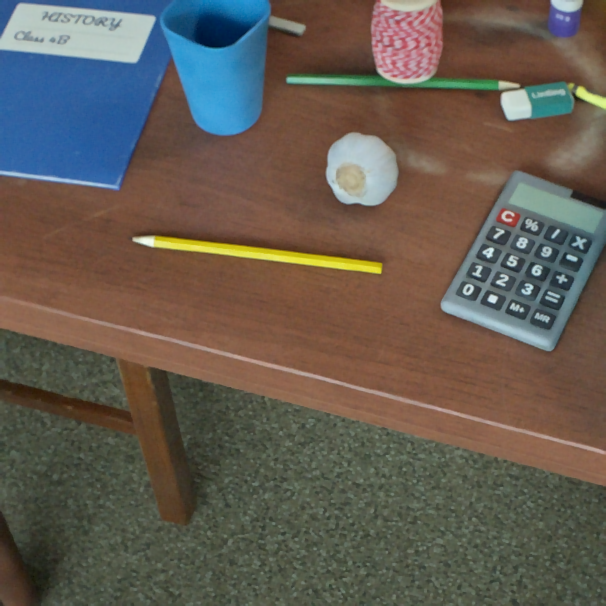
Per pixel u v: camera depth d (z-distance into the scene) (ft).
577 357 3.005
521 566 5.493
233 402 5.853
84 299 3.087
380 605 5.419
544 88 3.325
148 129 3.324
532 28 3.481
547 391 2.965
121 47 3.442
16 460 5.731
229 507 5.623
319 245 3.150
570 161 3.266
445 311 3.049
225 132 3.283
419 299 3.078
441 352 3.012
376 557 5.515
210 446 5.755
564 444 2.914
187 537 5.561
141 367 4.597
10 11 3.517
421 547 5.534
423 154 3.277
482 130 3.313
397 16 3.211
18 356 5.973
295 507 5.621
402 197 3.215
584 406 2.947
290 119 3.333
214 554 5.525
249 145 3.295
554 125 3.321
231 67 3.067
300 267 3.121
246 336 3.035
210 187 3.234
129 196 3.225
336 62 3.424
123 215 3.198
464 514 5.601
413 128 3.316
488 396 2.959
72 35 3.467
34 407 5.170
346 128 3.318
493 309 3.021
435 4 3.220
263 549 5.534
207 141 3.303
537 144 3.292
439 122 3.325
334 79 3.369
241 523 5.589
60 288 3.102
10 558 4.918
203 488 5.664
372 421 3.335
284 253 3.113
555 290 3.044
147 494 5.653
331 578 5.474
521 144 3.292
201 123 3.284
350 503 5.628
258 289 3.094
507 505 5.619
